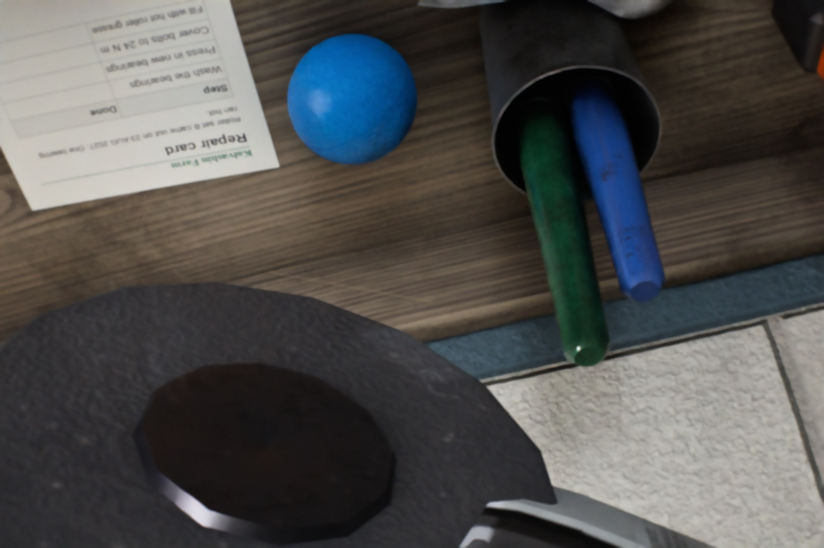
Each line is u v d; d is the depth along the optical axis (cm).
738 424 50.9
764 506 47.5
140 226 61.7
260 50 53.9
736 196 58.3
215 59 54.0
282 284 63.2
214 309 5.0
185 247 63.0
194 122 56.7
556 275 40.7
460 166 59.8
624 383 54.4
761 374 52.4
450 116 57.4
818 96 57.3
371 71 49.6
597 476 51.1
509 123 50.8
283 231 62.6
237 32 53.0
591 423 53.3
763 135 59.1
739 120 58.3
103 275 64.3
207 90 55.3
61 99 55.1
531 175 44.8
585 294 39.6
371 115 49.8
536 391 55.6
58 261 63.3
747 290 56.2
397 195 61.1
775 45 54.8
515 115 48.4
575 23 46.2
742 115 58.1
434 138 58.4
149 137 57.2
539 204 43.5
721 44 54.7
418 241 62.6
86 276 64.3
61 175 58.7
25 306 65.8
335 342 5.0
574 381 55.4
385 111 50.0
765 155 60.1
